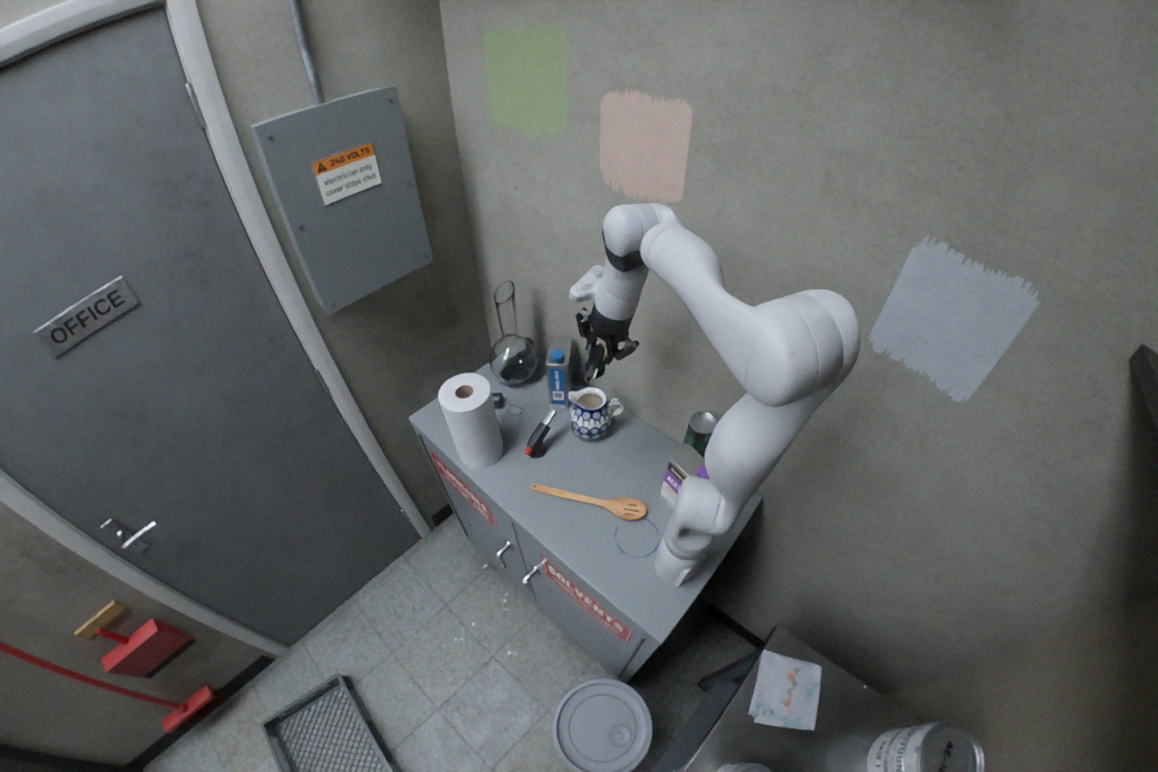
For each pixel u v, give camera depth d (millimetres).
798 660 828
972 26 299
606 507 1003
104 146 474
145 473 791
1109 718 316
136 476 772
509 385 1311
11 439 497
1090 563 459
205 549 1008
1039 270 387
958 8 298
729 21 493
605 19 610
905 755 554
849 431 750
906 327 572
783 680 800
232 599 1152
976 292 466
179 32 468
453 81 943
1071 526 473
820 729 721
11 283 425
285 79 672
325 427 1202
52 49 321
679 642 1550
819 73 461
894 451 695
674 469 917
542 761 1246
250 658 1312
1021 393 474
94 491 689
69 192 458
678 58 580
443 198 1141
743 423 468
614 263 603
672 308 908
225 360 869
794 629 1255
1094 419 396
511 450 1140
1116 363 346
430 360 1419
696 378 974
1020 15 254
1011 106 319
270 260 843
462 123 1016
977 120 357
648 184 768
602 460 1115
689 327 904
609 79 683
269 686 1347
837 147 506
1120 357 339
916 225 486
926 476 666
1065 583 509
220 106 598
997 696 613
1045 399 447
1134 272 289
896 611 881
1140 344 312
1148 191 240
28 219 414
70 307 537
